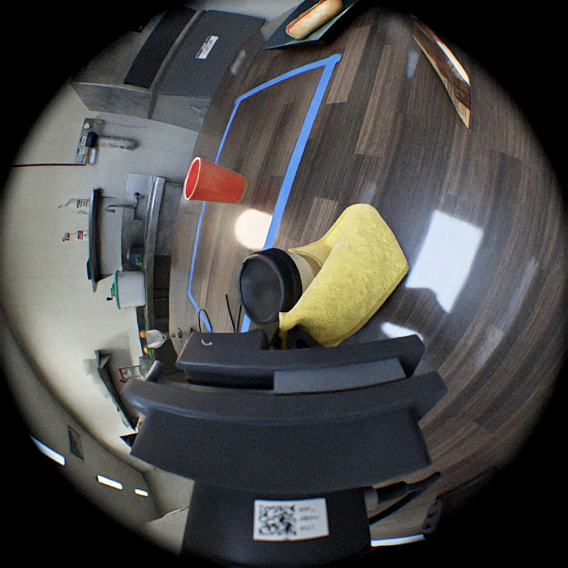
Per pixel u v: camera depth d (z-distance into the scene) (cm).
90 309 130.7
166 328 209.9
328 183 21.1
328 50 16.7
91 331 137.5
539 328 5.7
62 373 114.4
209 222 46.2
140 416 236.2
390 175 15.6
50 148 47.4
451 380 11.7
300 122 23.2
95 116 62.3
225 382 5.9
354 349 5.5
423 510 8.5
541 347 5.2
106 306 143.8
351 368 5.1
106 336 153.4
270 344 7.4
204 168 25.7
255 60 32.1
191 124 108.0
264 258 13.3
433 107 10.2
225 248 39.7
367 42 11.8
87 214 99.1
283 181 26.5
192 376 6.1
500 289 9.0
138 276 127.9
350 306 11.5
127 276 120.8
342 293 11.5
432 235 13.5
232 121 38.9
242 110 35.5
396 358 5.1
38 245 71.0
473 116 7.5
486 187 8.9
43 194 60.0
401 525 9.4
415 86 10.6
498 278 9.1
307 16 12.9
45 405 77.6
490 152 7.6
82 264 111.5
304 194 23.9
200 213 51.4
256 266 14.3
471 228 10.7
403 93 11.9
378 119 15.1
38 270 76.5
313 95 20.8
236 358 5.6
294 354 5.6
